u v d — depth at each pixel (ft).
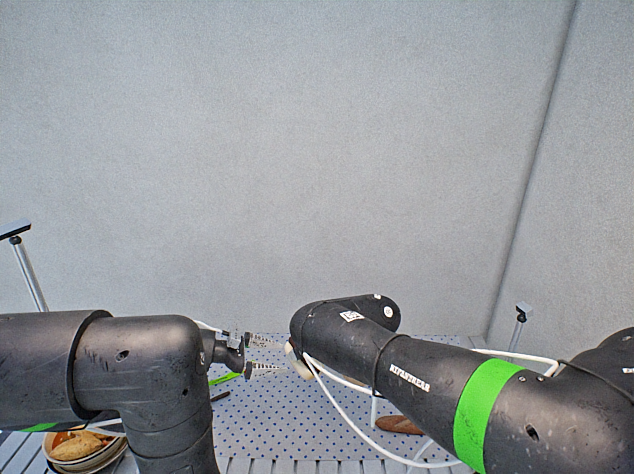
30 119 4.385
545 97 4.268
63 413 1.266
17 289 5.450
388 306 2.430
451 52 4.065
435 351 1.515
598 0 3.536
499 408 1.198
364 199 4.822
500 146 4.517
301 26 3.958
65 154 4.568
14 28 3.970
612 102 3.340
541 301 4.375
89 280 5.379
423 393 1.414
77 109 4.335
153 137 4.476
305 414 3.652
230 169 4.649
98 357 1.285
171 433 1.400
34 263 5.255
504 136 4.464
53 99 4.286
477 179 4.701
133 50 4.062
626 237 3.158
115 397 1.298
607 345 1.450
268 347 3.273
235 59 4.100
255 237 5.068
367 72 4.156
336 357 1.895
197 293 5.476
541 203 4.412
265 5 3.874
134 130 4.440
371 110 4.335
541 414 1.119
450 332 5.792
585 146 3.679
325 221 4.961
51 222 4.973
